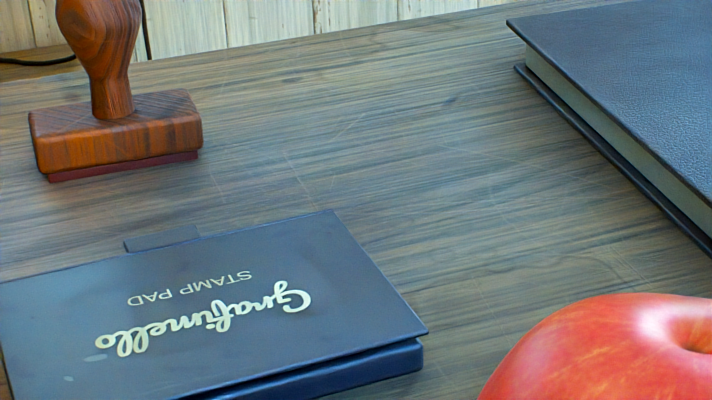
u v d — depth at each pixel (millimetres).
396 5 2052
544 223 437
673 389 229
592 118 494
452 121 513
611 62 498
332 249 397
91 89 476
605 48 511
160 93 497
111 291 380
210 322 363
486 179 467
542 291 399
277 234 407
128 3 457
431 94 538
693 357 237
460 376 361
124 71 473
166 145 481
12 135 515
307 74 561
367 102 532
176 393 334
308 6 1999
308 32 2019
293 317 364
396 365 359
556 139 495
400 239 431
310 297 373
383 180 469
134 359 349
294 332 357
